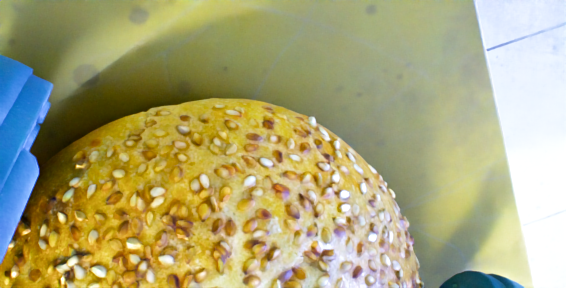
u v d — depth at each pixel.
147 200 0.105
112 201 0.106
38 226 0.110
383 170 0.140
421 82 0.135
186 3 0.124
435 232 0.146
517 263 0.152
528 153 0.999
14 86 0.101
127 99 0.128
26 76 0.105
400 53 0.132
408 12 0.130
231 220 0.105
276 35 0.128
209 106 0.117
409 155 0.140
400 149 0.139
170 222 0.104
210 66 0.128
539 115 0.981
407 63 0.133
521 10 0.926
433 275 0.150
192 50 0.127
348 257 0.111
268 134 0.114
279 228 0.107
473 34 0.133
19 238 0.111
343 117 0.135
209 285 0.104
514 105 0.970
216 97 0.130
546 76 0.963
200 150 0.109
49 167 0.116
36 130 0.107
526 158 1.001
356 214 0.114
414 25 0.131
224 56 0.128
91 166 0.111
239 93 0.131
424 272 0.149
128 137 0.113
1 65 0.104
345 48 0.131
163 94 0.129
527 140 0.991
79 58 0.124
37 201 0.112
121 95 0.128
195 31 0.126
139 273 0.103
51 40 0.123
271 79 0.131
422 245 0.147
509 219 0.148
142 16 0.123
